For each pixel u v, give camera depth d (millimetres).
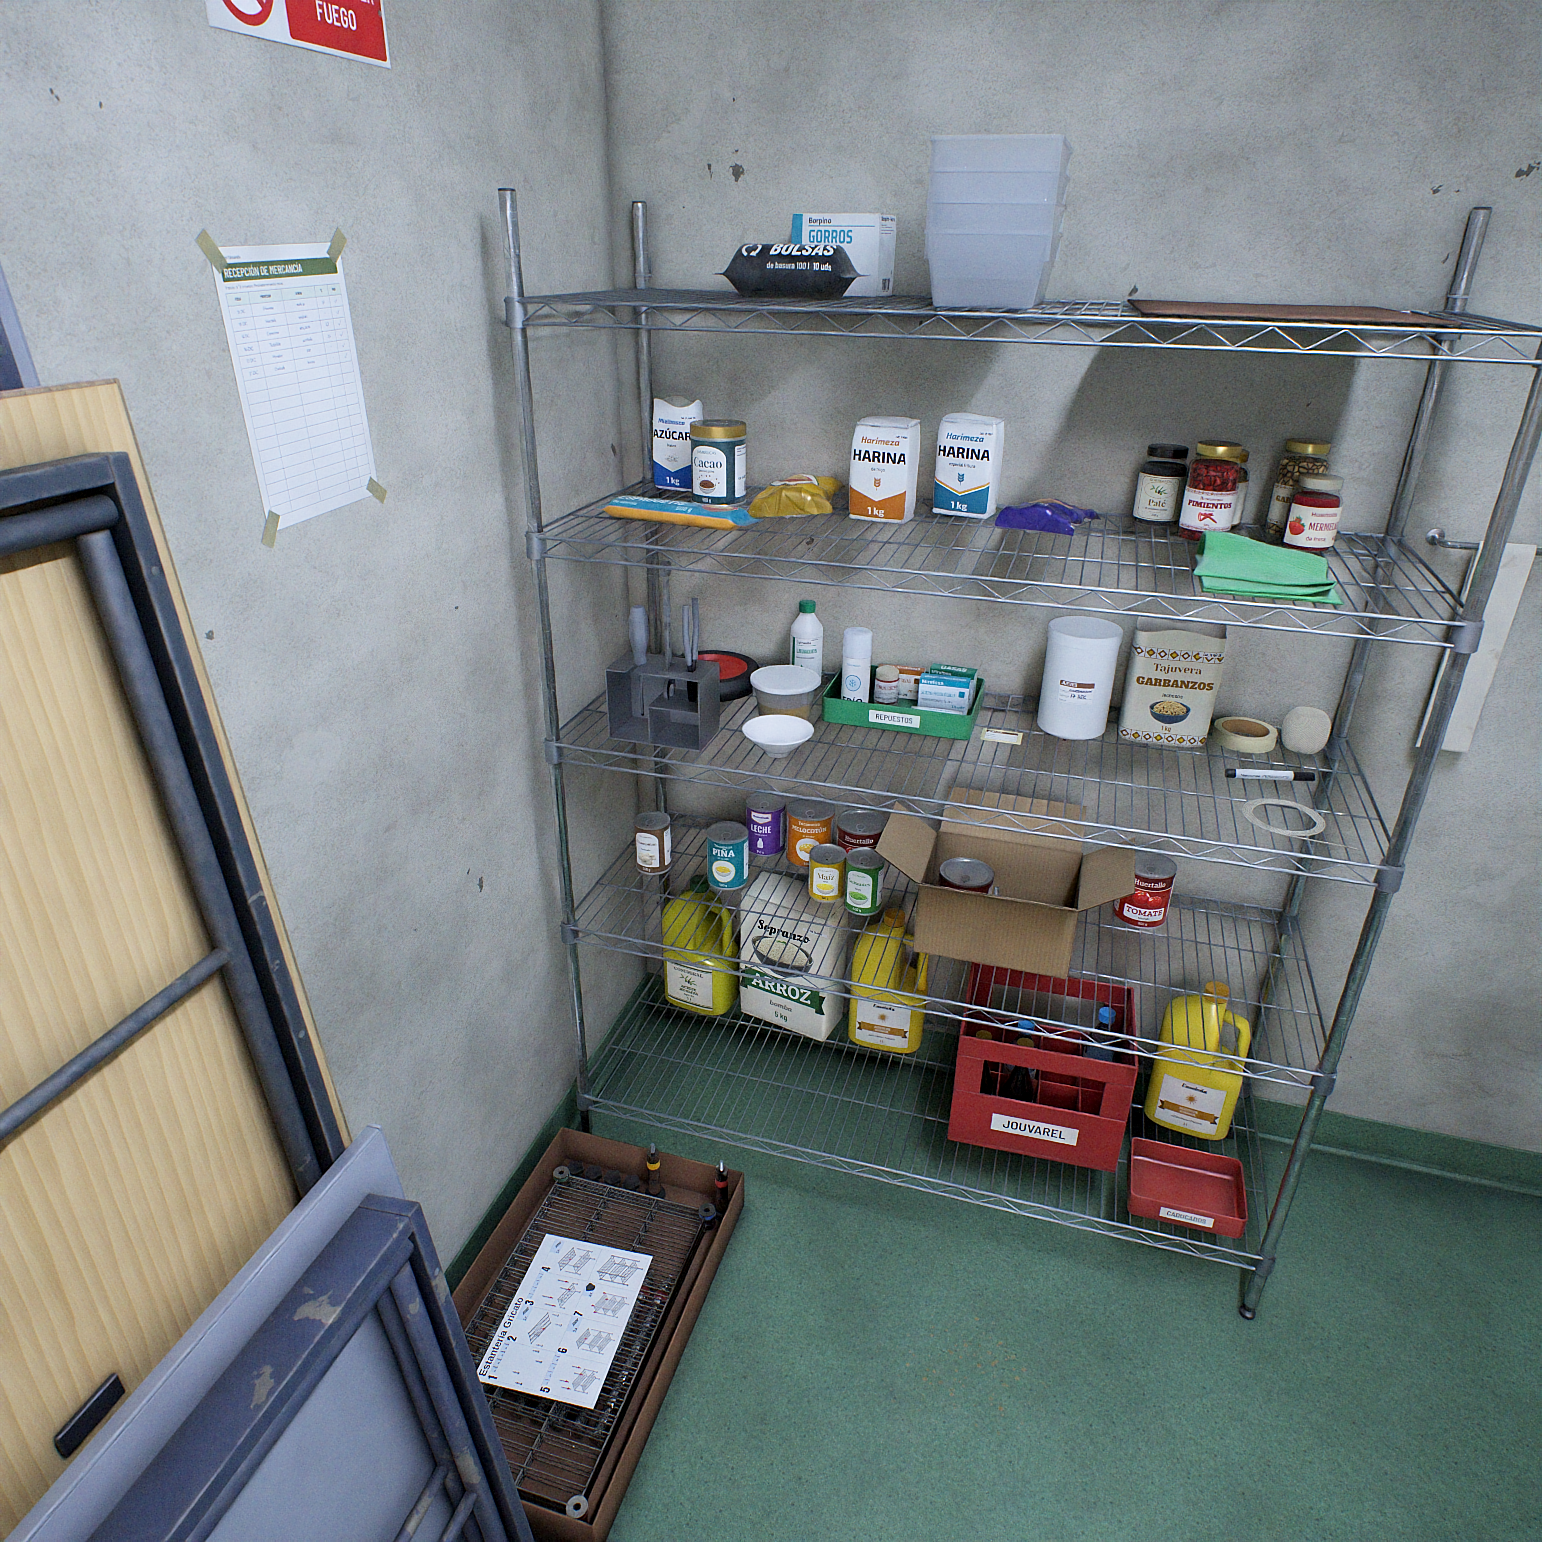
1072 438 1839
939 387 1868
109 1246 872
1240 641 1901
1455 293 1567
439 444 1514
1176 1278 1999
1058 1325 1909
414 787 1577
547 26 1621
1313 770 1960
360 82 1258
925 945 1929
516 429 1706
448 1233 1869
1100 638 1780
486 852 1809
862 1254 2040
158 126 1008
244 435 1168
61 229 932
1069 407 1820
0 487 709
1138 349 1751
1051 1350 1865
